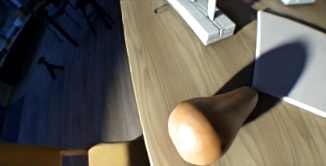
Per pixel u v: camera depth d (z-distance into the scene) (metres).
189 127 0.094
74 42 1.509
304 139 0.105
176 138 0.107
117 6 1.776
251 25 0.194
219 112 0.096
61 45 1.763
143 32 0.245
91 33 1.625
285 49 0.150
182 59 0.197
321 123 0.103
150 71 0.202
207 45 0.198
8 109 1.565
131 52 0.229
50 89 1.383
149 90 0.189
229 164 0.123
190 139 0.094
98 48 1.427
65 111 1.164
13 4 2.109
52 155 0.291
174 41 0.216
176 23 0.235
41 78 1.559
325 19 0.156
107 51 1.358
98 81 1.207
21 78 1.808
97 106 1.089
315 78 0.120
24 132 1.219
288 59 0.143
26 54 1.967
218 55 0.185
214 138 0.087
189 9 0.209
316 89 0.114
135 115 0.972
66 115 1.139
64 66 1.485
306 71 0.128
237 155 0.125
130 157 0.411
